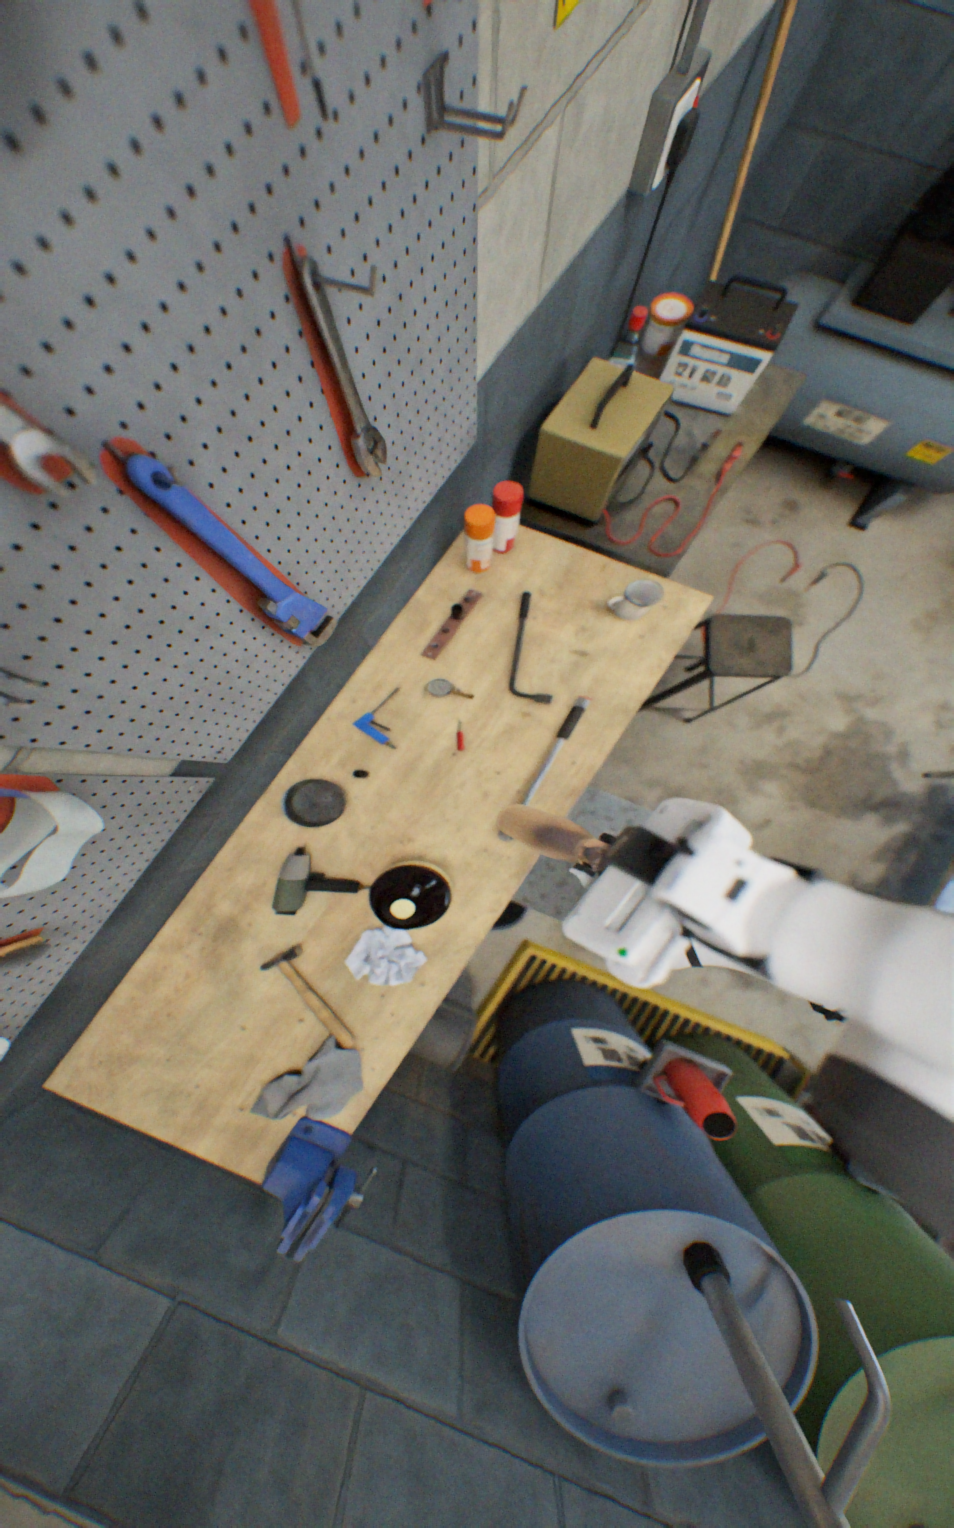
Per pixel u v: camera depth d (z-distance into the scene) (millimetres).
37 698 344
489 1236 971
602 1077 1047
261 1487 551
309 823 848
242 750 707
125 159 217
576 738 891
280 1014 831
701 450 1065
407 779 881
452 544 938
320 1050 800
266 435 377
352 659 862
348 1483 579
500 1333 805
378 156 318
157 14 199
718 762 1790
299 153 276
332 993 835
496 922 1543
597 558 935
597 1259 728
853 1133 186
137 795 520
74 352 243
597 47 457
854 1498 691
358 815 873
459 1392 706
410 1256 871
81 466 258
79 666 358
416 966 824
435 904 696
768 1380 567
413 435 558
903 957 161
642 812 977
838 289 1325
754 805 1771
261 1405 614
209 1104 813
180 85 218
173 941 845
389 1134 1129
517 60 388
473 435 694
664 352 1088
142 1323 646
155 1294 681
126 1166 833
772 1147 1072
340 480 492
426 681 904
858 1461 470
